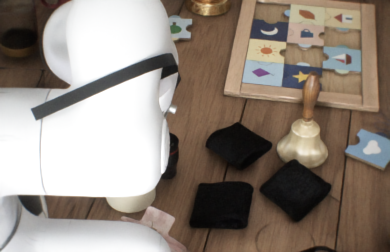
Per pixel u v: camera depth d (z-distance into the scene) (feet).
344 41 4.771
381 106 4.317
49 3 5.072
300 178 3.742
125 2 1.772
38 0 5.098
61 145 1.715
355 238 3.572
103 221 2.362
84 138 1.715
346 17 4.942
